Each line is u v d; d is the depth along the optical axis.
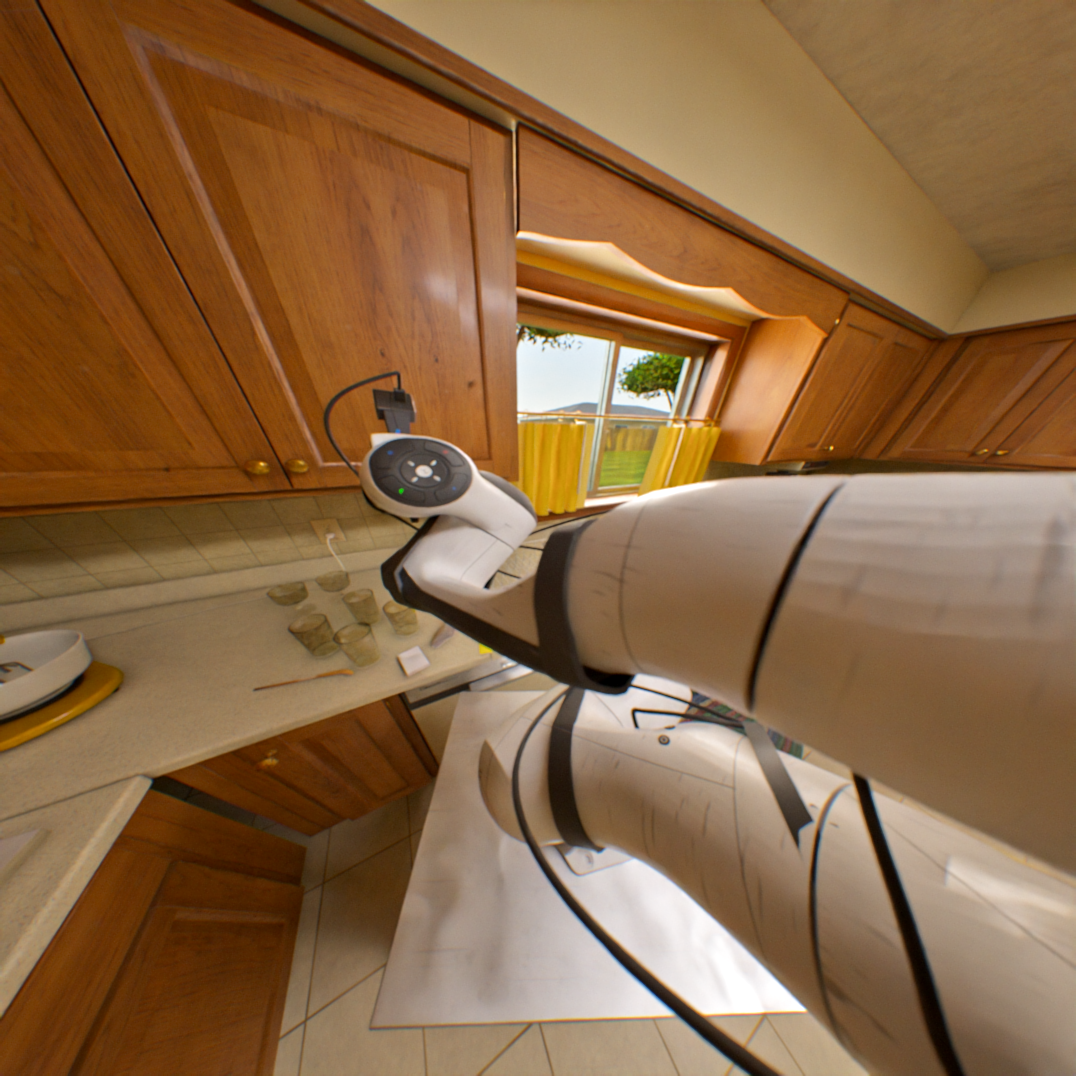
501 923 0.327
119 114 0.307
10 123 0.290
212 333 0.419
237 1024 0.471
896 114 0.636
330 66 0.345
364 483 0.200
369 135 0.386
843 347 1.084
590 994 0.287
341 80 0.353
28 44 0.273
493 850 0.383
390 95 0.373
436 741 0.808
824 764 1.081
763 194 0.640
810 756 1.107
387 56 0.361
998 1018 0.078
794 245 0.744
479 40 0.375
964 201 0.868
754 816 0.138
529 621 0.118
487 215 0.472
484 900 0.343
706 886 0.137
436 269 0.481
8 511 0.432
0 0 0.260
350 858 0.827
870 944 0.098
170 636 0.691
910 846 0.112
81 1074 0.305
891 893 0.081
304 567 0.923
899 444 1.588
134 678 0.575
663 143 0.515
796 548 0.066
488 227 0.480
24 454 0.400
